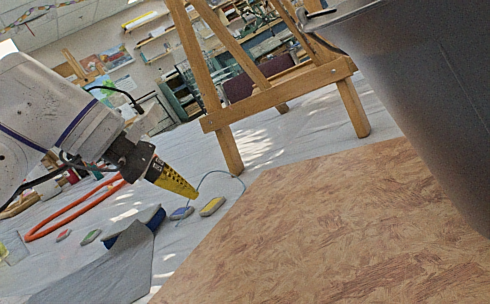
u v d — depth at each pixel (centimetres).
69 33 735.5
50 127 64.8
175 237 71.5
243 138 113.0
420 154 36.4
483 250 35.5
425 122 31.2
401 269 37.9
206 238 64.1
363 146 67.3
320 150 75.7
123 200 115.1
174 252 66.0
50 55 735.7
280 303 41.6
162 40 800.2
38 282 86.0
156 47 796.4
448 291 33.3
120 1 693.0
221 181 87.4
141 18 765.1
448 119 29.2
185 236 69.7
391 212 46.6
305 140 85.2
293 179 68.6
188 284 54.0
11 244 134.9
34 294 79.9
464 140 29.5
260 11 584.5
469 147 29.6
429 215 43.0
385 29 27.0
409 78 29.3
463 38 25.0
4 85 62.8
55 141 66.3
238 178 78.1
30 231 132.9
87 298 66.0
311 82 73.5
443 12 24.1
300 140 86.8
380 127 72.1
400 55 28.5
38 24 578.2
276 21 592.7
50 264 93.5
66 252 95.9
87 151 66.6
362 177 57.6
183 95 811.5
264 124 116.2
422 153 35.5
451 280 34.2
